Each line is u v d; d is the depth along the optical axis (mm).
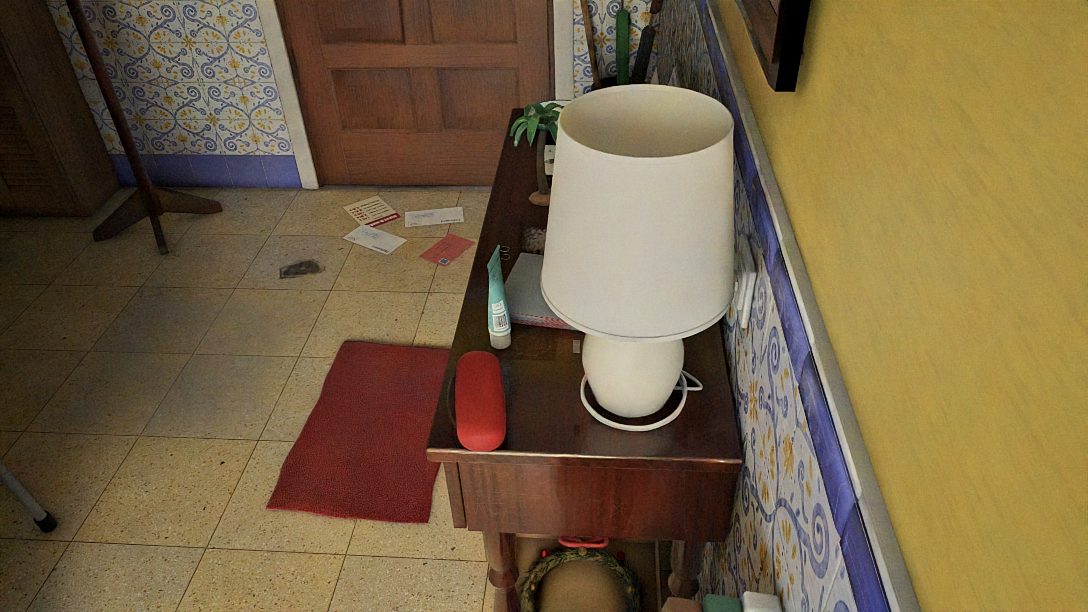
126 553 1792
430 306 2497
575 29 2673
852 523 499
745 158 906
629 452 920
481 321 1125
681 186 720
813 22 685
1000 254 353
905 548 456
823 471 564
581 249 778
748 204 913
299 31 2763
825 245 633
